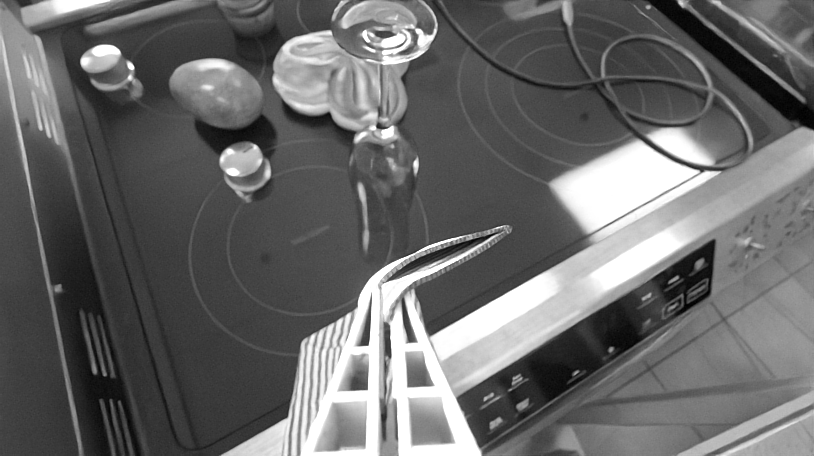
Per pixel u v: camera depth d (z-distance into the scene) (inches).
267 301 14.62
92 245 15.24
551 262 15.59
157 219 15.85
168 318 14.23
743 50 22.98
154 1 21.13
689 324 51.66
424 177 17.12
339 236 15.82
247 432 12.75
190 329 14.10
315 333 14.10
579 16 21.88
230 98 15.73
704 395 20.17
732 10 22.65
